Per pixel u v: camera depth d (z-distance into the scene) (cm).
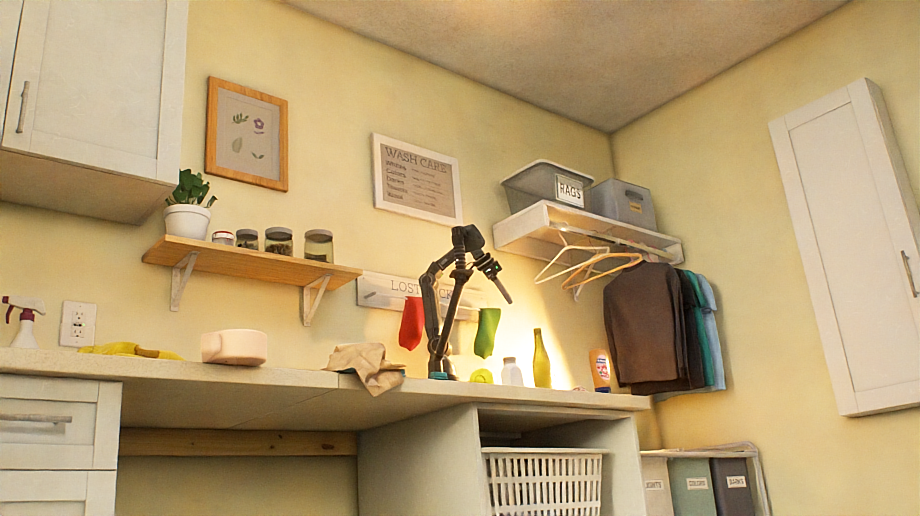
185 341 213.4
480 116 328.1
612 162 383.4
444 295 279.2
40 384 132.2
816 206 284.9
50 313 193.2
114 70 192.7
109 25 195.7
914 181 270.2
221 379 149.6
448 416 203.0
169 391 154.5
